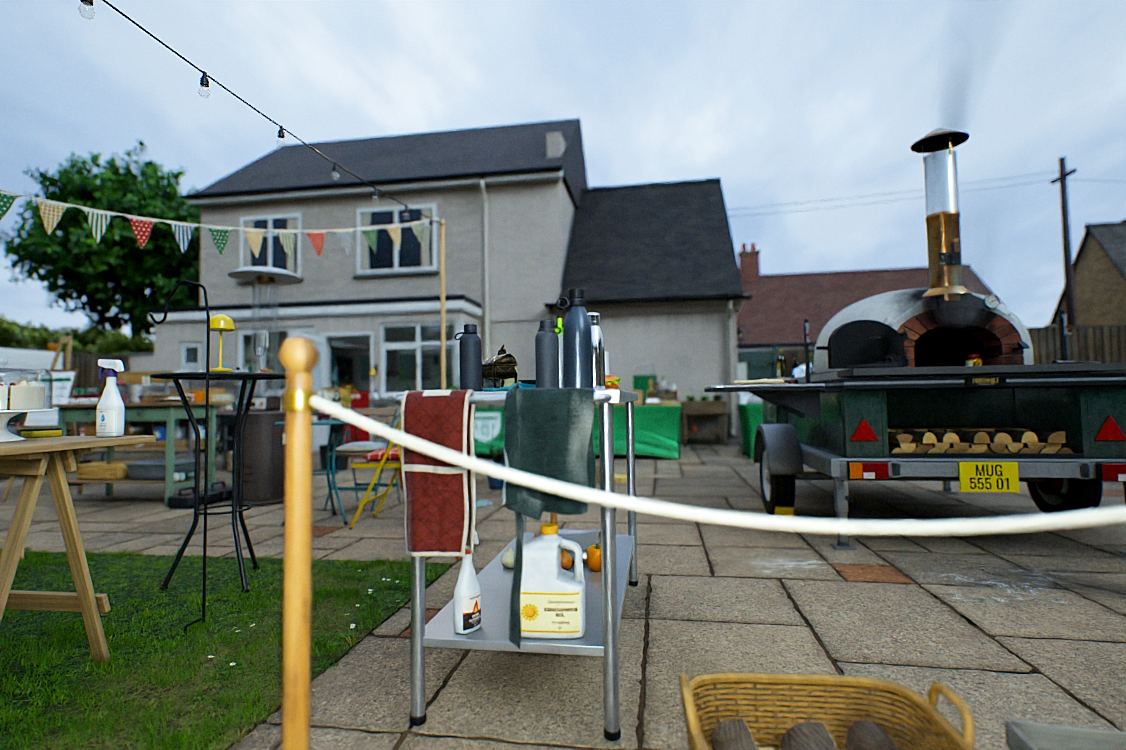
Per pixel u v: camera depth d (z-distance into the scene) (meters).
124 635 2.253
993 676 1.852
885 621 2.305
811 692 1.380
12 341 10.260
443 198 11.967
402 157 13.345
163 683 1.883
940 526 0.872
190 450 7.715
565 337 1.657
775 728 1.377
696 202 13.318
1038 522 0.851
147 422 11.536
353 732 1.588
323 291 12.304
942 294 3.598
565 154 12.029
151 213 13.261
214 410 5.710
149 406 5.261
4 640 2.259
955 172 3.621
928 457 3.326
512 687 1.818
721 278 11.103
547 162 11.701
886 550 3.349
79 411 5.375
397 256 12.035
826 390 3.440
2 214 3.481
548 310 11.504
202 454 10.440
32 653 2.127
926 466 3.298
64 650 2.149
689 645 2.104
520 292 11.614
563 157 11.864
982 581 2.777
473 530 1.537
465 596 1.648
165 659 2.059
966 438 3.387
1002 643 2.095
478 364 1.997
